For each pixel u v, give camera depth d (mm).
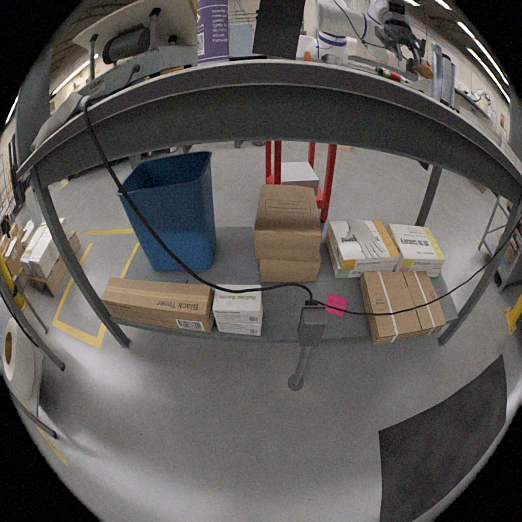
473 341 799
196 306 705
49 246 987
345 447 623
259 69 225
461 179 2358
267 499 496
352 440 638
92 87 394
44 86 224
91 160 344
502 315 832
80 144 315
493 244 1185
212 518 412
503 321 795
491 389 524
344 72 219
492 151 219
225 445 648
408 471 463
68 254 528
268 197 899
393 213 1592
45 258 938
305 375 845
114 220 1577
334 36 787
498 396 448
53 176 347
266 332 764
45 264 937
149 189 665
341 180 1903
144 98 237
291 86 287
